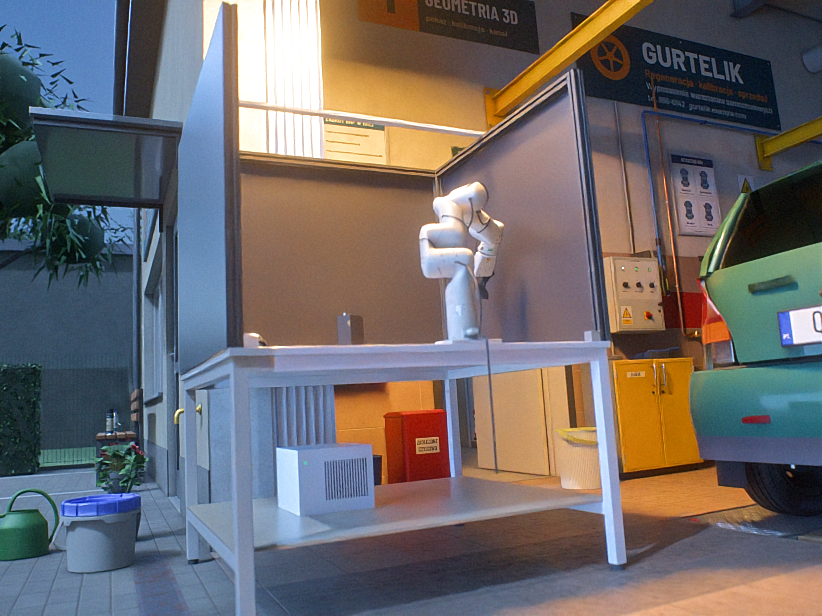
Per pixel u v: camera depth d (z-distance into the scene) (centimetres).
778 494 274.2
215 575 246.4
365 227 327.5
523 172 280.2
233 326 178.6
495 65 502.3
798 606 170.8
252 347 180.1
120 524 266.3
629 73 557.4
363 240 325.9
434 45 482.6
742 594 184.7
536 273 271.4
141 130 408.4
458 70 487.7
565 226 254.7
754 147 610.9
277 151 337.7
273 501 268.6
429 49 480.3
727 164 591.6
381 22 467.0
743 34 631.6
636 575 212.5
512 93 474.3
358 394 417.4
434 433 396.0
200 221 225.3
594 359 228.9
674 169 561.9
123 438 621.0
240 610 168.9
